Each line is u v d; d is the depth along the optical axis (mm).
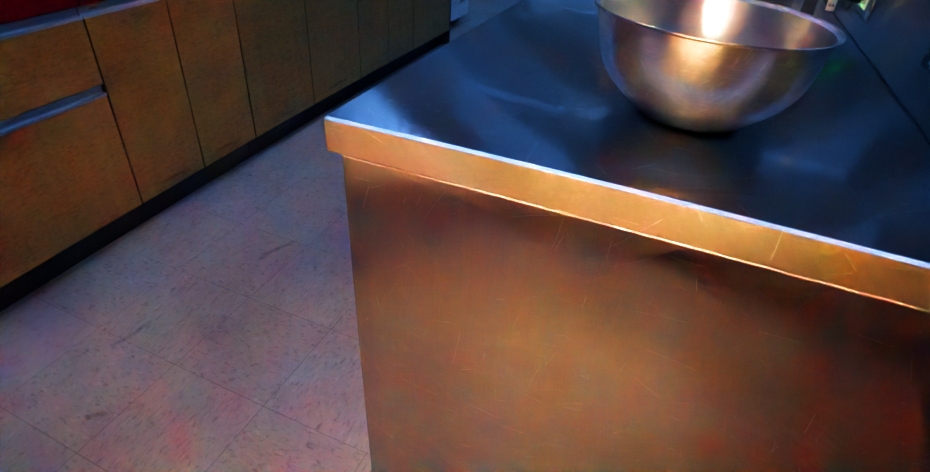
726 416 568
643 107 584
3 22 1330
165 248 1854
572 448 698
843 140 597
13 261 1513
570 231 527
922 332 437
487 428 747
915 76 689
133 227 1933
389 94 632
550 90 669
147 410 1322
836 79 784
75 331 1520
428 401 769
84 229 1698
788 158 549
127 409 1320
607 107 633
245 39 2124
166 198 2039
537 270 568
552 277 565
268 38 2241
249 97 2236
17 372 1389
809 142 586
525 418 703
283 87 2416
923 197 497
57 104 1530
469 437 776
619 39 541
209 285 1712
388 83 662
